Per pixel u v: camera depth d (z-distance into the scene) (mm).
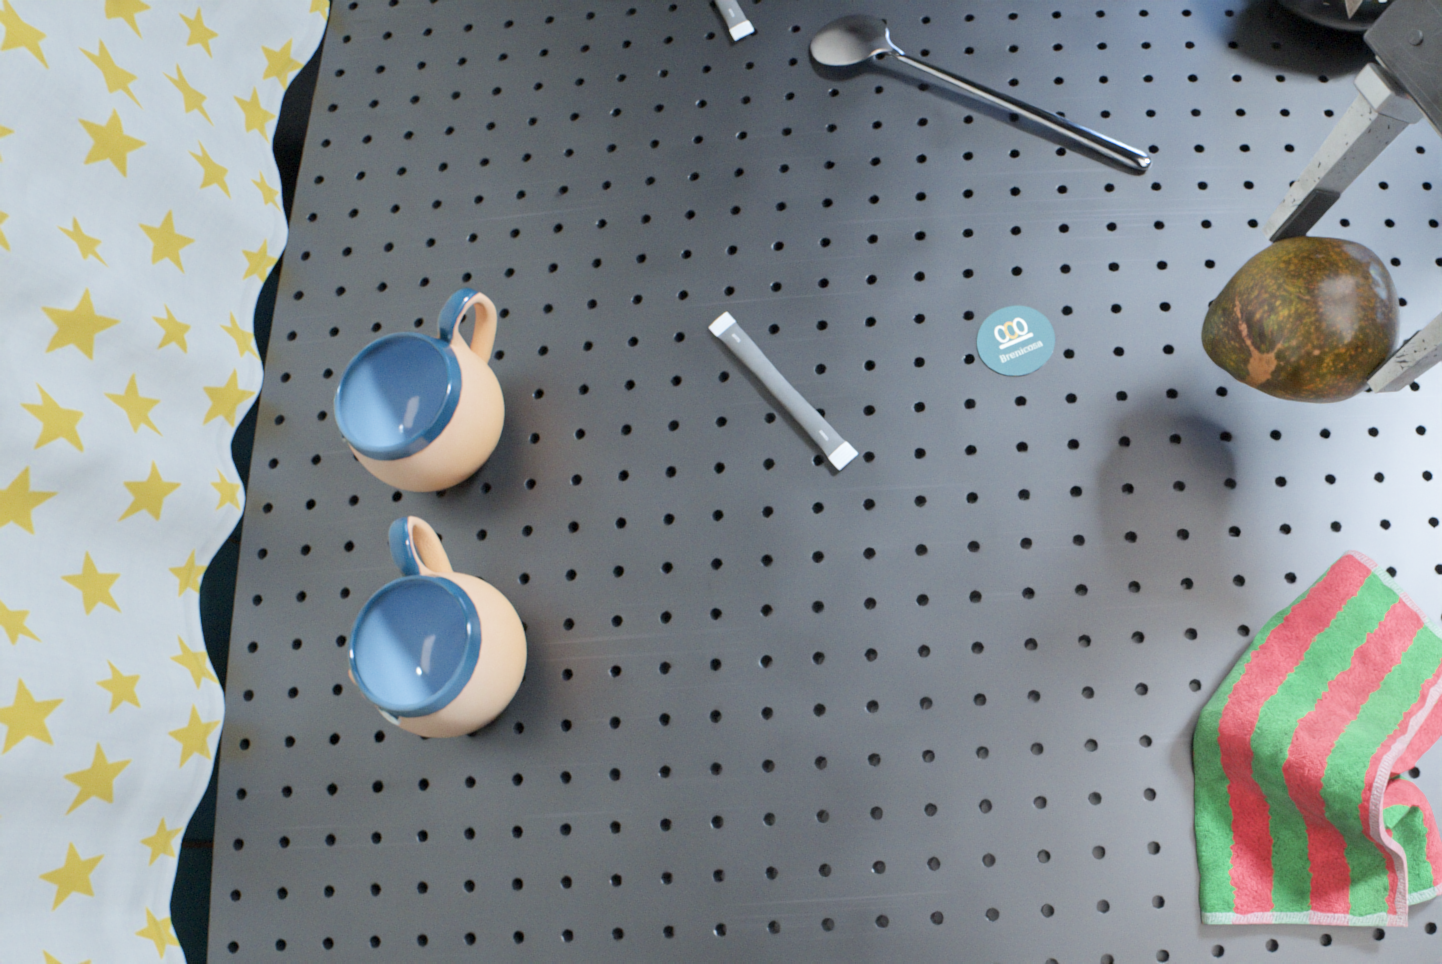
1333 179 454
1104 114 600
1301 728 485
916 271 563
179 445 463
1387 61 406
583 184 553
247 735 475
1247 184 599
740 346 537
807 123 575
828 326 552
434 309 530
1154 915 510
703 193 560
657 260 549
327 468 506
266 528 496
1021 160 583
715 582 519
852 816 504
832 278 557
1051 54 600
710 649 512
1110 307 570
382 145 545
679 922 484
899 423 545
